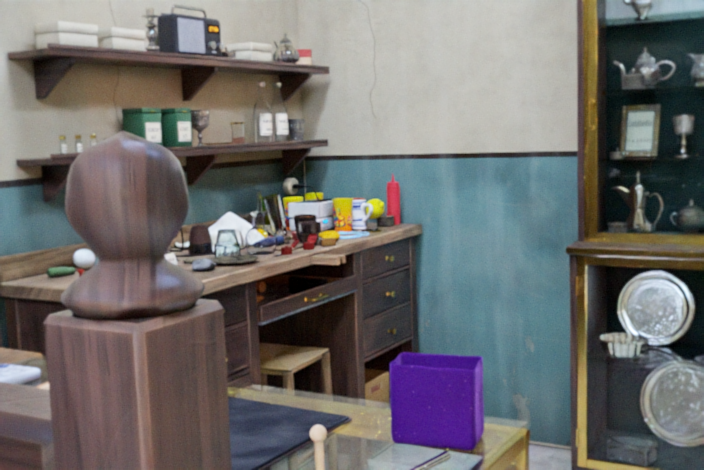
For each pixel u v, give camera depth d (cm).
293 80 362.4
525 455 97.8
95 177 44.0
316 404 110.6
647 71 294.7
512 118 336.1
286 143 345.4
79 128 273.5
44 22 260.7
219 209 334.6
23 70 254.7
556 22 323.6
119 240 44.7
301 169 383.0
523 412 348.2
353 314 318.1
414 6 350.4
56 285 239.3
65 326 45.4
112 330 43.8
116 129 287.2
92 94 277.8
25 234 256.8
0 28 247.5
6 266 248.8
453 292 356.9
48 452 48.2
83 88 274.5
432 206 356.9
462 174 348.9
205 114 309.1
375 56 361.5
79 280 46.1
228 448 49.4
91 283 45.1
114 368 44.0
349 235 327.8
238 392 116.7
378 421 106.4
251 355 263.0
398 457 338.6
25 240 256.9
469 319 354.8
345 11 365.9
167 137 296.0
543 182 333.1
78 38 255.0
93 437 45.4
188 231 316.1
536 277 338.9
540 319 340.1
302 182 384.0
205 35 307.2
